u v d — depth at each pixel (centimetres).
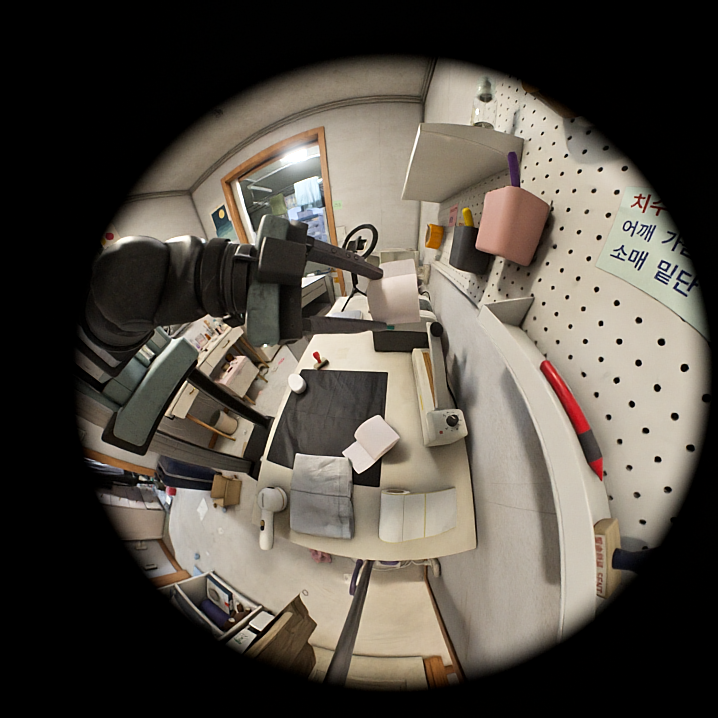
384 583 33.4
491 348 26.5
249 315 7.1
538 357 12.1
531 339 14.3
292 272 7.5
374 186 52.8
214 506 39.4
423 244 74.5
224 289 5.2
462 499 23.8
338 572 36.5
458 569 17.8
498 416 23.6
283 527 17.4
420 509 20.5
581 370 7.2
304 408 38.9
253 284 6.8
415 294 17.1
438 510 20.8
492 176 8.7
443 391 31.2
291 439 32.5
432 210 46.2
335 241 85.8
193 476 34.1
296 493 22.8
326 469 28.0
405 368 49.0
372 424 29.3
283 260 6.7
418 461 30.6
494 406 25.2
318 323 12.6
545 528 6.4
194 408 62.2
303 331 11.5
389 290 17.5
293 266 7.4
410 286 16.8
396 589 30.1
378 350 54.8
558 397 8.5
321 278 92.3
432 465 29.8
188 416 43.7
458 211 24.1
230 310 6.9
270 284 7.8
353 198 59.3
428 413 30.3
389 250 74.3
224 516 39.2
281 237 7.2
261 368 144.6
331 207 62.3
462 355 40.7
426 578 32.6
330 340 59.5
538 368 11.0
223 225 41.3
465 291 31.9
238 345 122.4
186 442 22.6
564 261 6.5
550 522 6.3
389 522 18.0
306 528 17.9
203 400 73.7
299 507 21.0
